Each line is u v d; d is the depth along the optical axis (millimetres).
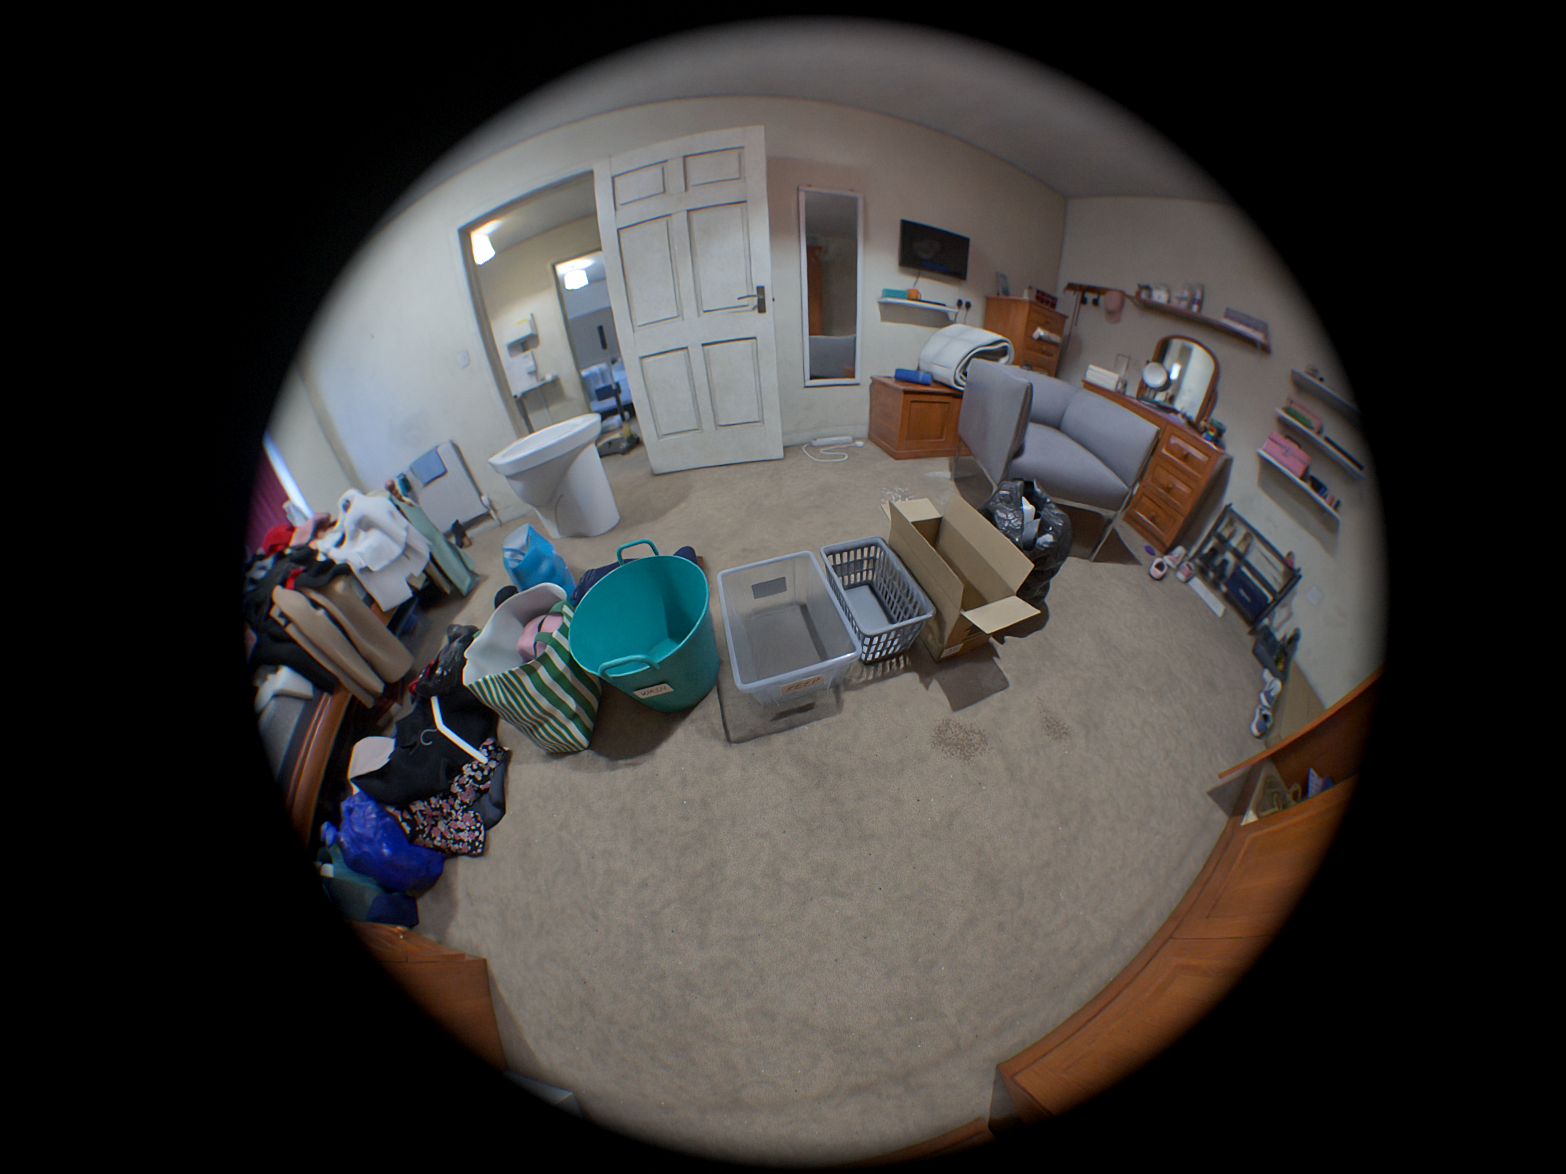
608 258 882
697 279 1095
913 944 401
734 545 1315
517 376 1979
